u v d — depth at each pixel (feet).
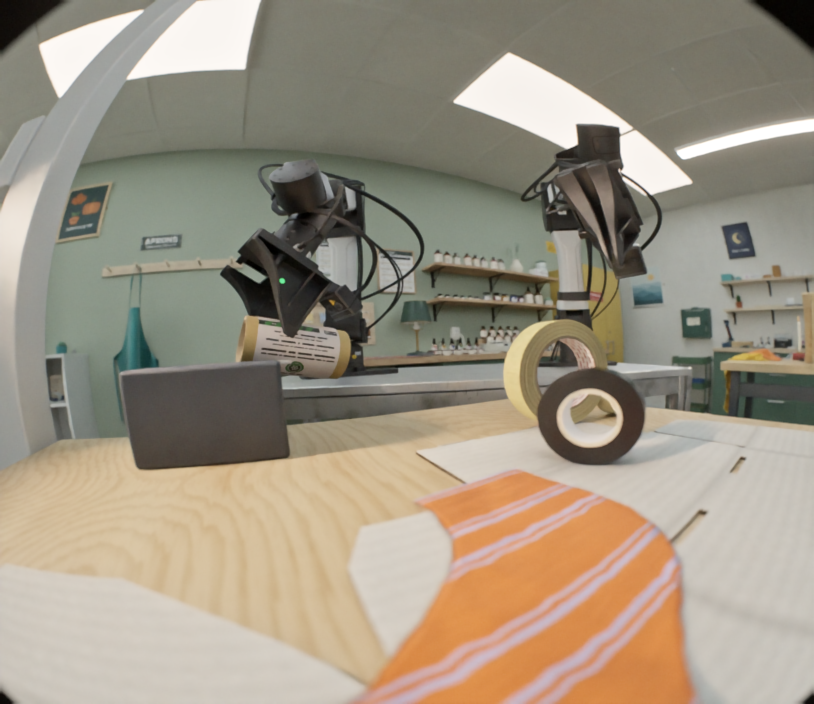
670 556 0.222
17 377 0.508
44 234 0.560
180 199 5.545
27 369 0.562
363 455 0.713
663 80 2.814
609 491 0.414
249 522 0.391
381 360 5.378
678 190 7.325
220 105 4.114
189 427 0.593
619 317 9.647
